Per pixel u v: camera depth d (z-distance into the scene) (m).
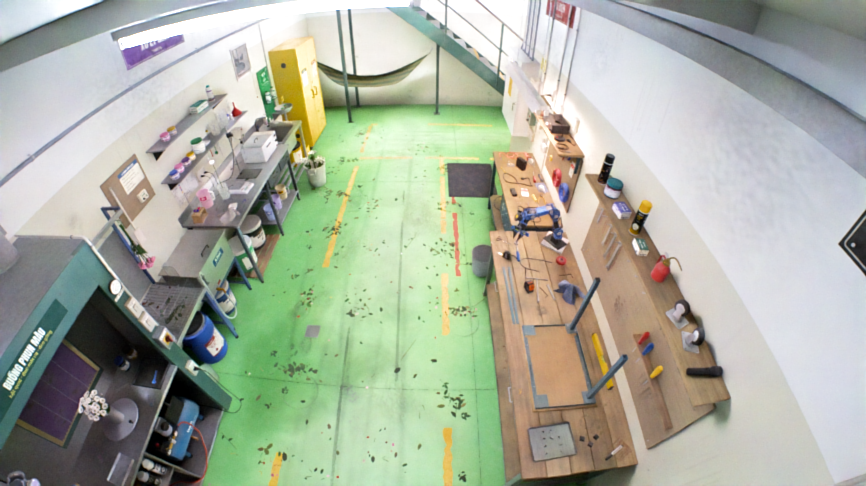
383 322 3.349
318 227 4.363
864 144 0.512
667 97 1.513
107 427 1.569
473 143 6.001
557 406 1.874
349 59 6.620
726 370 1.100
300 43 4.886
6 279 1.104
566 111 2.961
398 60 6.656
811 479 0.613
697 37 1.116
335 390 2.815
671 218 1.549
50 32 0.862
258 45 4.333
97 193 1.995
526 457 1.693
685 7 0.888
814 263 0.745
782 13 0.750
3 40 0.699
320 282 3.704
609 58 2.081
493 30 6.191
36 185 1.462
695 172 1.352
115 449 1.509
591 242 2.479
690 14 0.901
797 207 0.813
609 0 1.852
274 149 4.085
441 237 4.238
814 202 0.745
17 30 0.599
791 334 0.812
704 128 1.265
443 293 3.617
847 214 0.628
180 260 2.731
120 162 2.211
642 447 1.603
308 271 3.813
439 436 2.543
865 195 0.567
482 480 2.278
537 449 1.720
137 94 2.301
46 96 1.449
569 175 2.924
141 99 2.359
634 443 1.689
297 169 5.066
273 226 4.377
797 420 0.725
